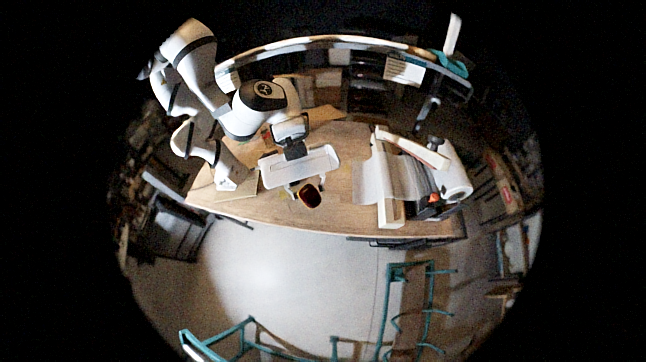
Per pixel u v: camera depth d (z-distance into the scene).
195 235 1.081
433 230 0.437
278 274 1.111
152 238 0.526
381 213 0.444
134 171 1.570
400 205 0.427
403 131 0.762
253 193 0.549
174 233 0.792
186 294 0.825
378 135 0.580
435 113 2.756
